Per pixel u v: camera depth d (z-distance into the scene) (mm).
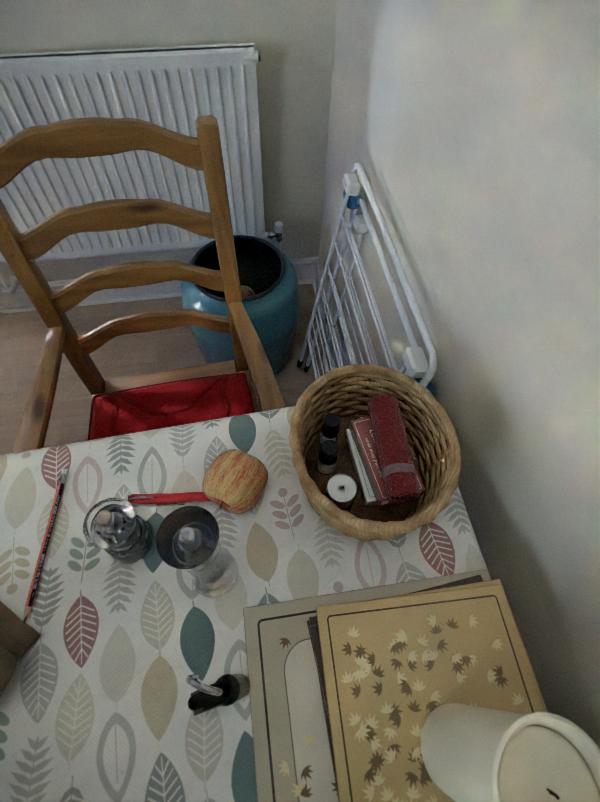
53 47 1114
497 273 564
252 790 436
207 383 1048
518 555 594
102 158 1283
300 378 1634
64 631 506
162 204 764
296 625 509
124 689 478
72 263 1659
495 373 597
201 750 451
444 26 620
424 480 594
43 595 525
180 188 1395
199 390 1034
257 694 473
